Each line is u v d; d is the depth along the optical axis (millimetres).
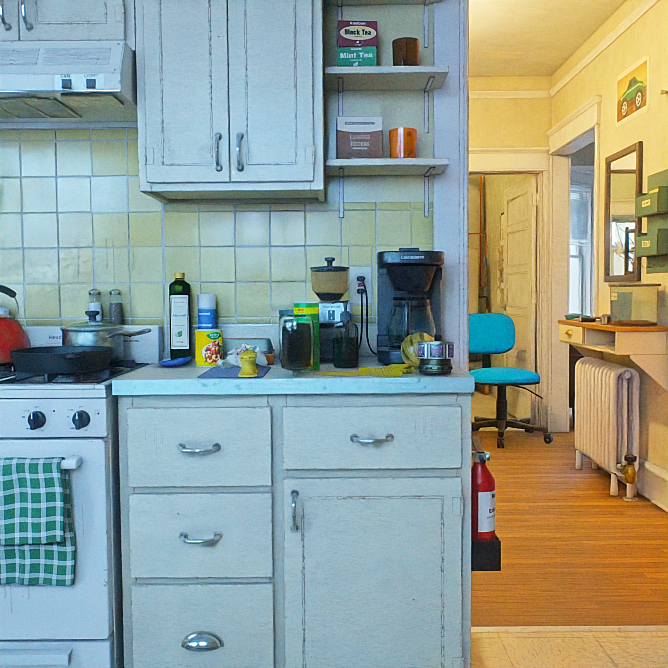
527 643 2474
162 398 1897
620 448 4277
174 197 2390
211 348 2149
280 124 2111
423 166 2266
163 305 2459
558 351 6070
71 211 2443
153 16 2096
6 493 1771
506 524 3728
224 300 2456
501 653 2408
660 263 4005
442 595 1898
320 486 1887
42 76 1988
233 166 2117
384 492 1887
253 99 2107
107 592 1855
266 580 1921
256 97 2107
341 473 1906
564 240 6024
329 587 1900
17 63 1997
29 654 1839
